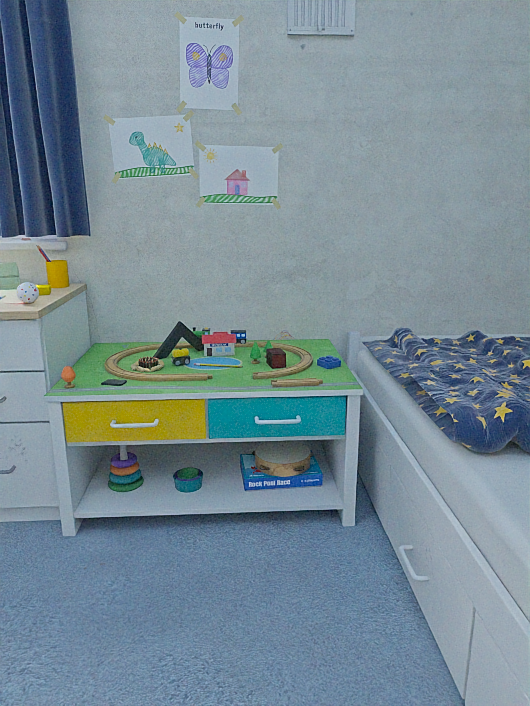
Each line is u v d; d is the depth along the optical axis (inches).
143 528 71.02
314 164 82.77
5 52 71.43
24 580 61.40
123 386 66.96
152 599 58.42
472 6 78.23
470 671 44.14
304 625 54.80
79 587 60.27
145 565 63.85
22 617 55.97
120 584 60.71
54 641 52.92
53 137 75.20
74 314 78.72
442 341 83.90
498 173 84.66
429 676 48.91
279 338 89.71
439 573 50.63
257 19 77.13
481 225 86.67
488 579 40.48
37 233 77.98
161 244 84.65
